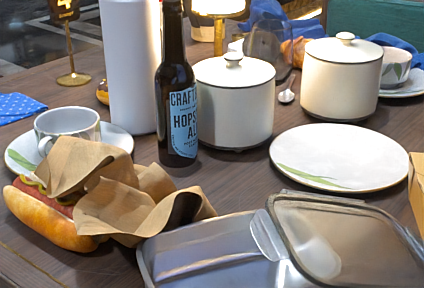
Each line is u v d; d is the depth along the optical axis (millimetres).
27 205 628
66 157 662
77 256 610
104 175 588
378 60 846
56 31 3803
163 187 679
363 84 845
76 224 545
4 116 909
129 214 598
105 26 782
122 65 796
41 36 3705
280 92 1004
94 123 757
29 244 628
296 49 1087
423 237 621
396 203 698
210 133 788
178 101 719
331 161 771
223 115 766
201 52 1193
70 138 675
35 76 1071
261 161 788
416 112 929
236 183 738
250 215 583
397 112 929
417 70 1049
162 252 559
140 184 664
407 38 1424
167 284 565
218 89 753
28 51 3444
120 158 583
